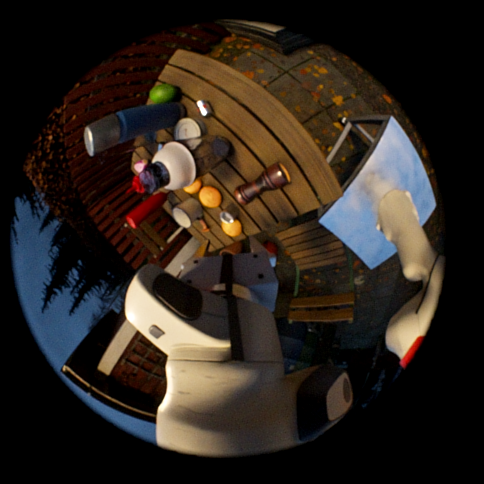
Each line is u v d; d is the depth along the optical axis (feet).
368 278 3.336
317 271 4.611
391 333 0.229
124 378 1.886
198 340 0.195
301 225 2.125
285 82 1.310
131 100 1.365
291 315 2.293
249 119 0.736
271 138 0.780
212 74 0.497
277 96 1.673
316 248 2.243
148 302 0.199
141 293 0.198
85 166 1.789
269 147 0.837
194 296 0.251
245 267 0.485
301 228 2.162
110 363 1.926
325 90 1.014
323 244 2.129
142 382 2.306
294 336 4.619
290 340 4.520
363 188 0.775
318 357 6.068
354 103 0.818
